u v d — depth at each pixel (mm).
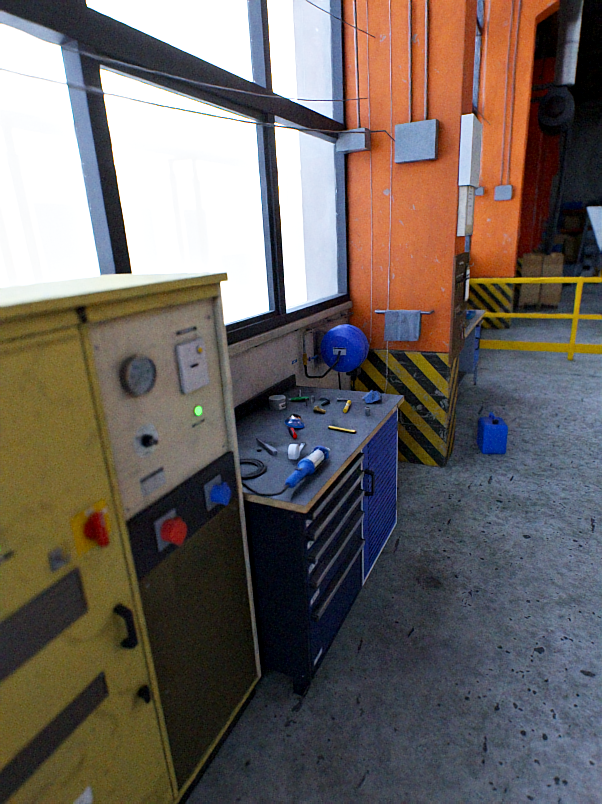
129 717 1295
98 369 1120
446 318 3452
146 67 1748
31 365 948
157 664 1383
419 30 2987
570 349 6619
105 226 1664
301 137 3508
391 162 3289
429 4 2923
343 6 3130
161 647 1392
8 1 1293
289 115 2653
